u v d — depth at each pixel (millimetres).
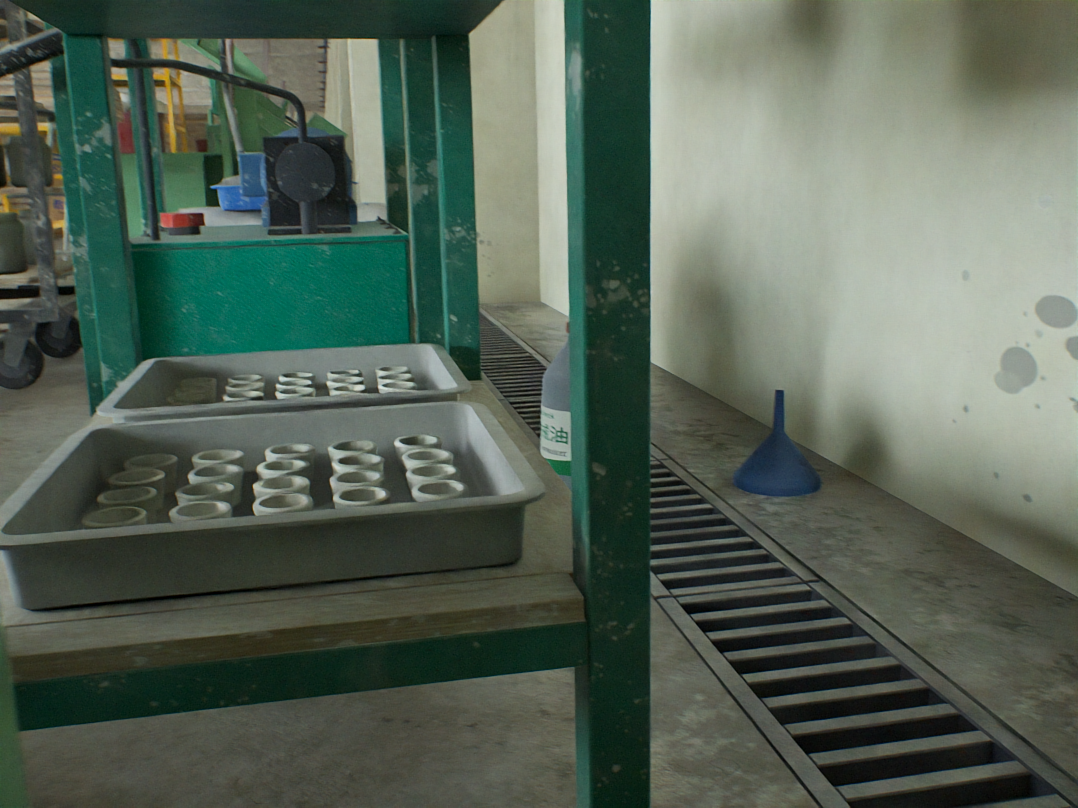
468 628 601
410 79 1363
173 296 1403
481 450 827
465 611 598
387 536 635
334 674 590
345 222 1564
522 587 627
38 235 2205
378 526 632
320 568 633
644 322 583
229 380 1146
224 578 622
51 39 1216
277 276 1424
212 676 576
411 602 609
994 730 831
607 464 597
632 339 584
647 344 587
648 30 550
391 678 597
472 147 1211
